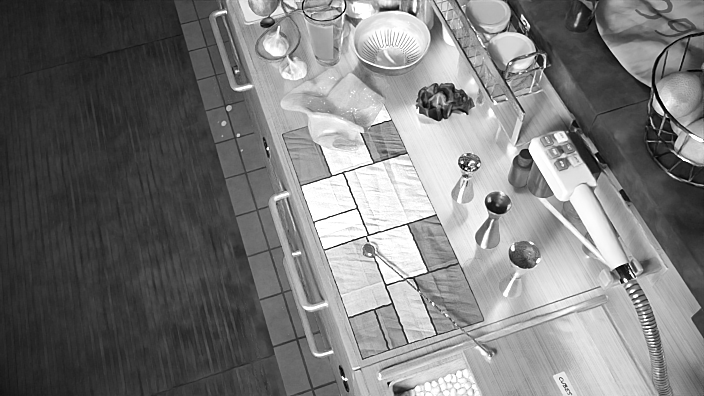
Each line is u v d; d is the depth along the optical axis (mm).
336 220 1232
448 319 1127
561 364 1064
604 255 903
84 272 2056
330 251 1200
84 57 2529
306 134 1338
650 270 911
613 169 974
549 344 1082
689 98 871
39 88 2454
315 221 1233
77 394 1861
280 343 1926
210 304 1991
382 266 1181
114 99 2418
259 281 2030
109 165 2264
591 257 1181
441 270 1174
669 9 1074
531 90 1100
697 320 943
